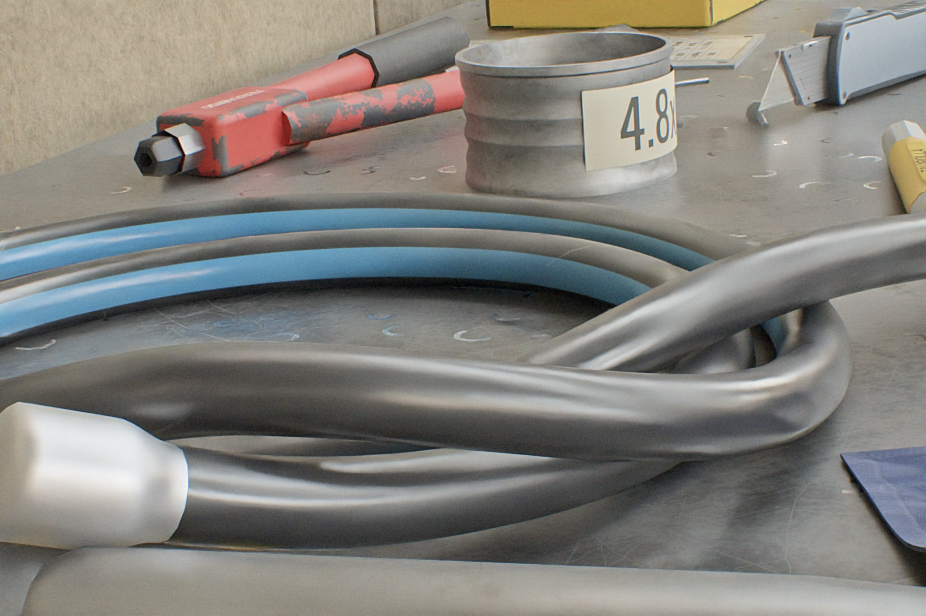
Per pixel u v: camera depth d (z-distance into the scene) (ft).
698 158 2.226
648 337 1.285
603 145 2.064
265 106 2.357
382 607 0.908
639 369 1.283
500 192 2.110
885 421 1.341
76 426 0.988
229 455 1.050
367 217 1.906
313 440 1.215
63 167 2.447
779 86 2.386
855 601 0.865
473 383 1.066
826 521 1.179
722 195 2.038
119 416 1.054
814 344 1.326
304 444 1.212
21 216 2.185
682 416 1.129
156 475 1.002
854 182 2.052
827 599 0.867
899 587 0.881
